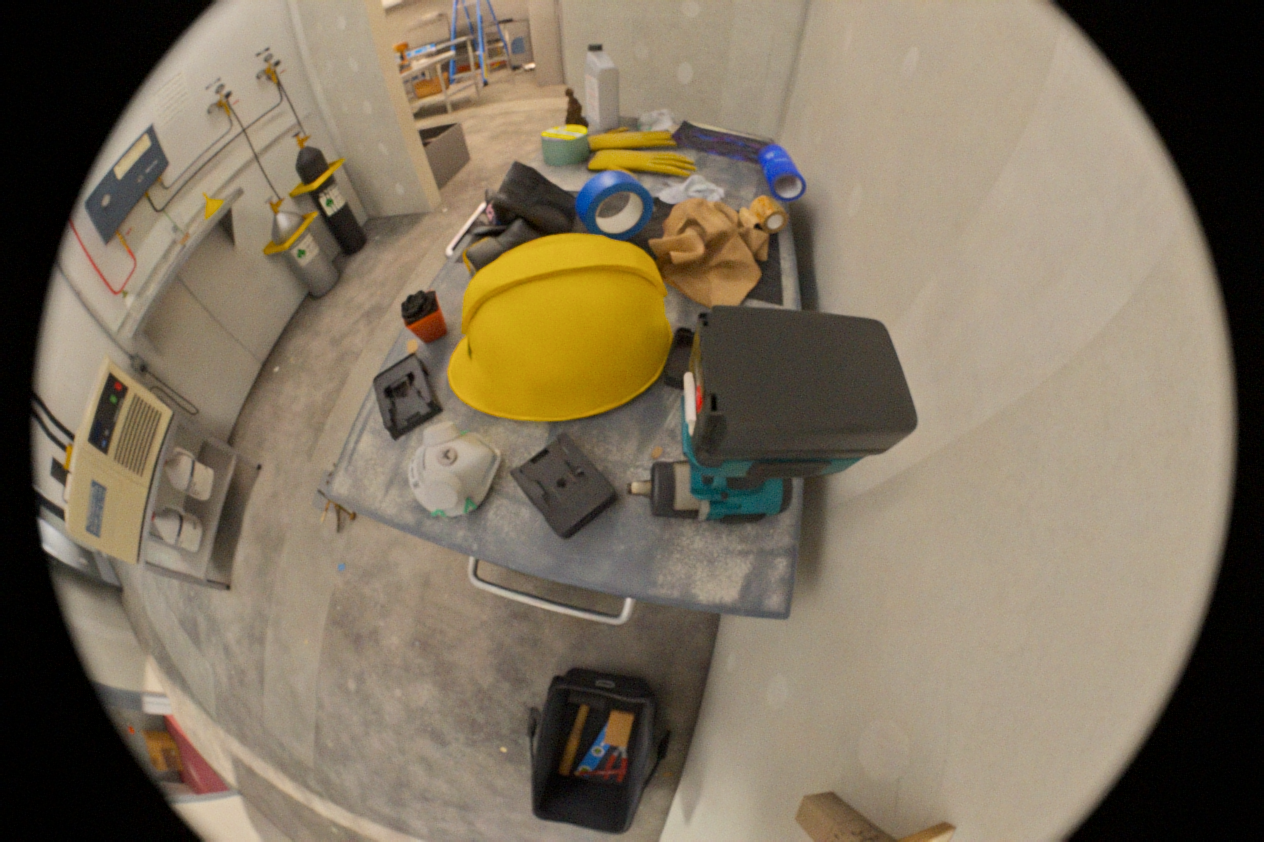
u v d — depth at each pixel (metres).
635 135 0.759
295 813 0.421
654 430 0.445
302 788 0.527
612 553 0.385
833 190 0.631
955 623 0.203
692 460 0.219
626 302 0.364
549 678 0.903
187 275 0.708
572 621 0.979
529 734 0.776
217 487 0.898
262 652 0.793
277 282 1.327
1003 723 0.102
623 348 0.385
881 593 0.328
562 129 0.693
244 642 0.789
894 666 0.257
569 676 0.791
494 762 0.765
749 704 0.568
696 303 0.531
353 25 0.594
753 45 0.815
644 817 0.693
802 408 0.160
